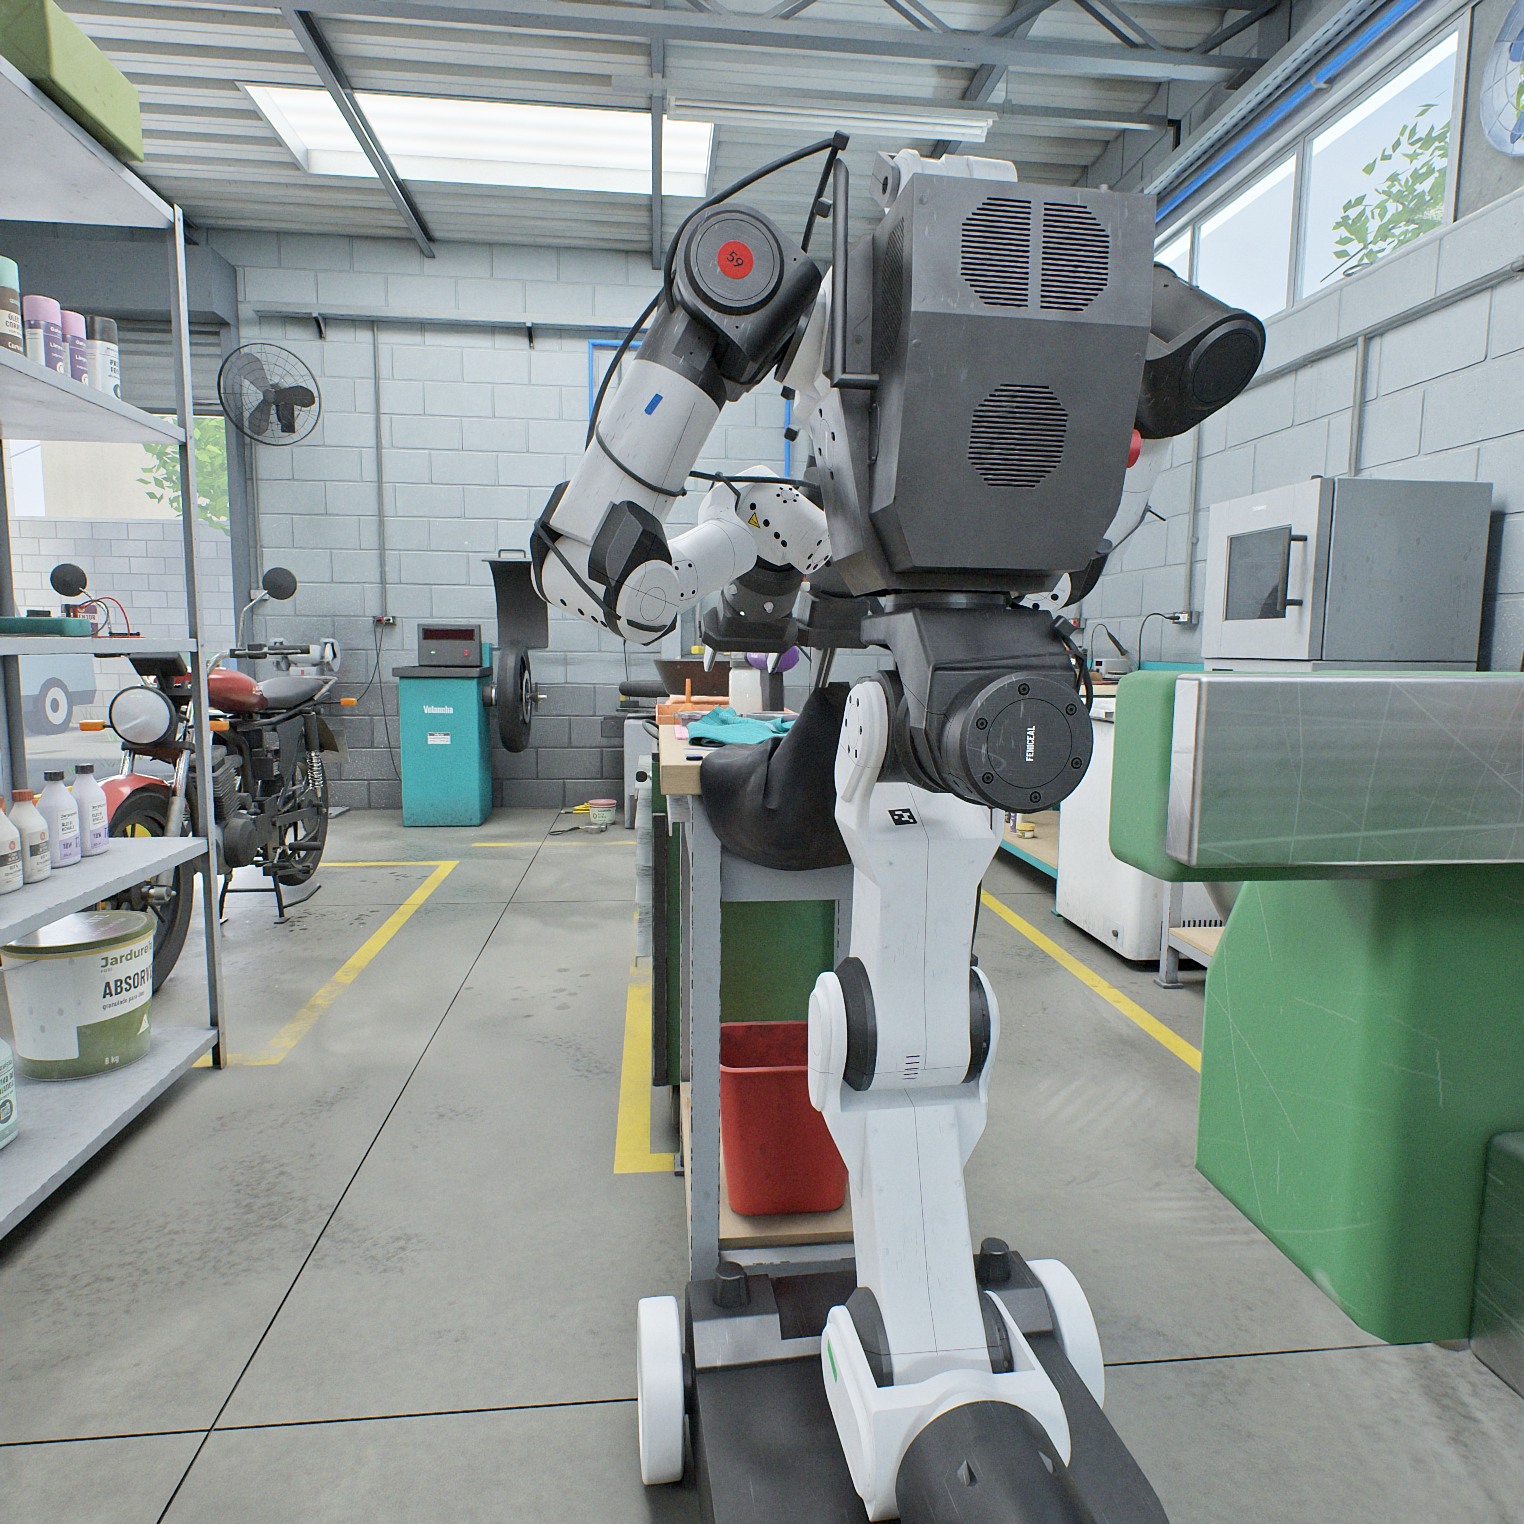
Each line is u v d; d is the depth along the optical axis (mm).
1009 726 782
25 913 1702
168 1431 1314
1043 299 773
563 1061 2489
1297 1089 155
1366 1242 142
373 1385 1399
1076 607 5021
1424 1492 1240
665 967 2008
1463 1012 138
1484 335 2582
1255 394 3567
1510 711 126
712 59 4047
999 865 4780
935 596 922
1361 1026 142
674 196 5268
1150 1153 2066
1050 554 843
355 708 6143
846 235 831
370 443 5978
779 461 6259
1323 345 3205
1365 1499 1229
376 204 5413
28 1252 1693
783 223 5600
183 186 5222
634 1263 1681
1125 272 781
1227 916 203
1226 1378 1431
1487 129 2597
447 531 6084
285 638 6052
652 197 5065
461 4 3124
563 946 3431
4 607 2276
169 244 2228
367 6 3124
